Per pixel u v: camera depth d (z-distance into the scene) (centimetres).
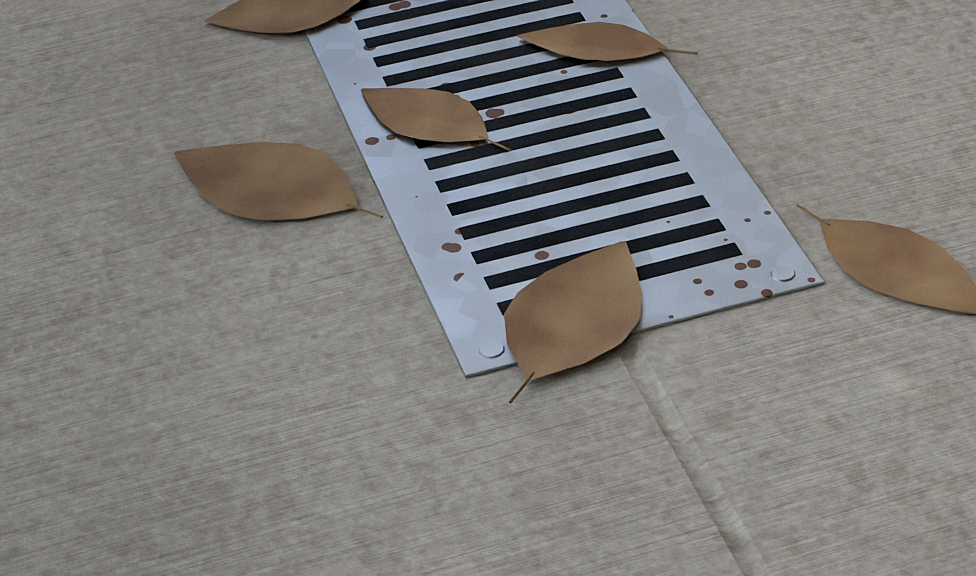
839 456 66.6
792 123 80.0
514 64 82.4
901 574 63.0
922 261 73.8
